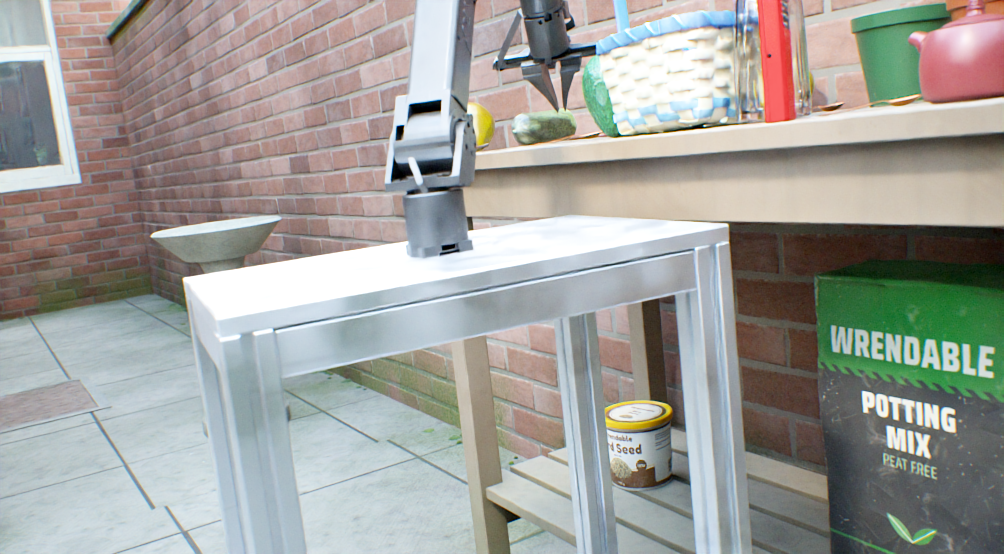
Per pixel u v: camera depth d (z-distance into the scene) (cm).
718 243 83.3
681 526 125.7
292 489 68.9
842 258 132.7
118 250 633.7
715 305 84.4
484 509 148.4
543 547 174.2
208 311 70.9
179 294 565.3
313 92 306.2
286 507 68.8
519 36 194.9
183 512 214.9
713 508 86.1
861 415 102.0
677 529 125.0
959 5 91.2
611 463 142.0
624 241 79.9
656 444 138.3
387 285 70.7
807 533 119.2
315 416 283.1
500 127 208.1
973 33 74.2
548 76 132.3
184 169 494.0
